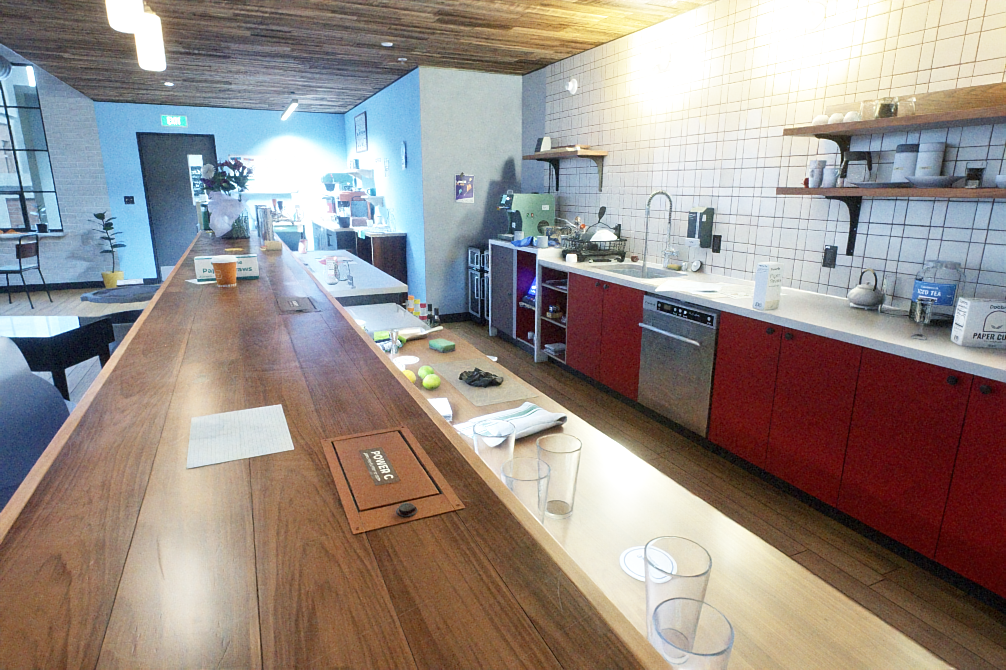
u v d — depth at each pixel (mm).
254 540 565
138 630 449
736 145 3496
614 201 4671
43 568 522
